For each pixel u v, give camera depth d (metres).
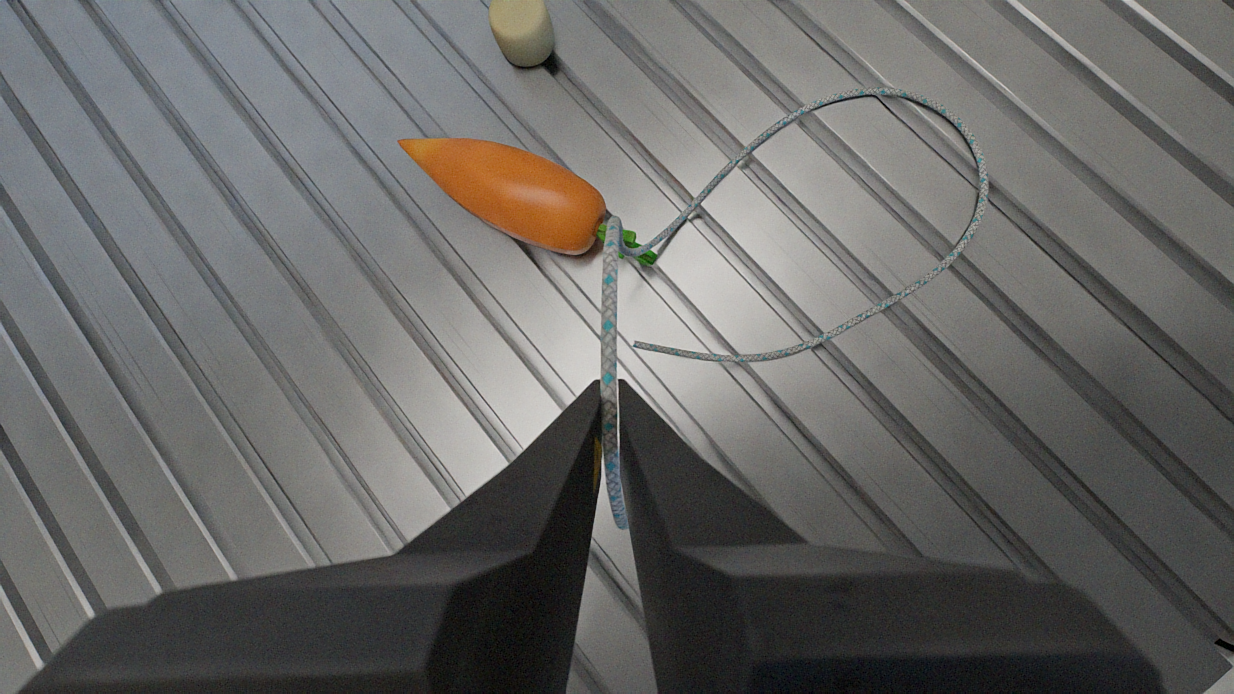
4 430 0.287
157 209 0.291
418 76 0.279
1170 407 0.219
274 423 0.262
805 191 0.248
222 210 0.281
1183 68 0.237
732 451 0.236
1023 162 0.239
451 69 0.277
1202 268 0.228
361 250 0.282
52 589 0.263
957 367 0.235
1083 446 0.221
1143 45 0.240
